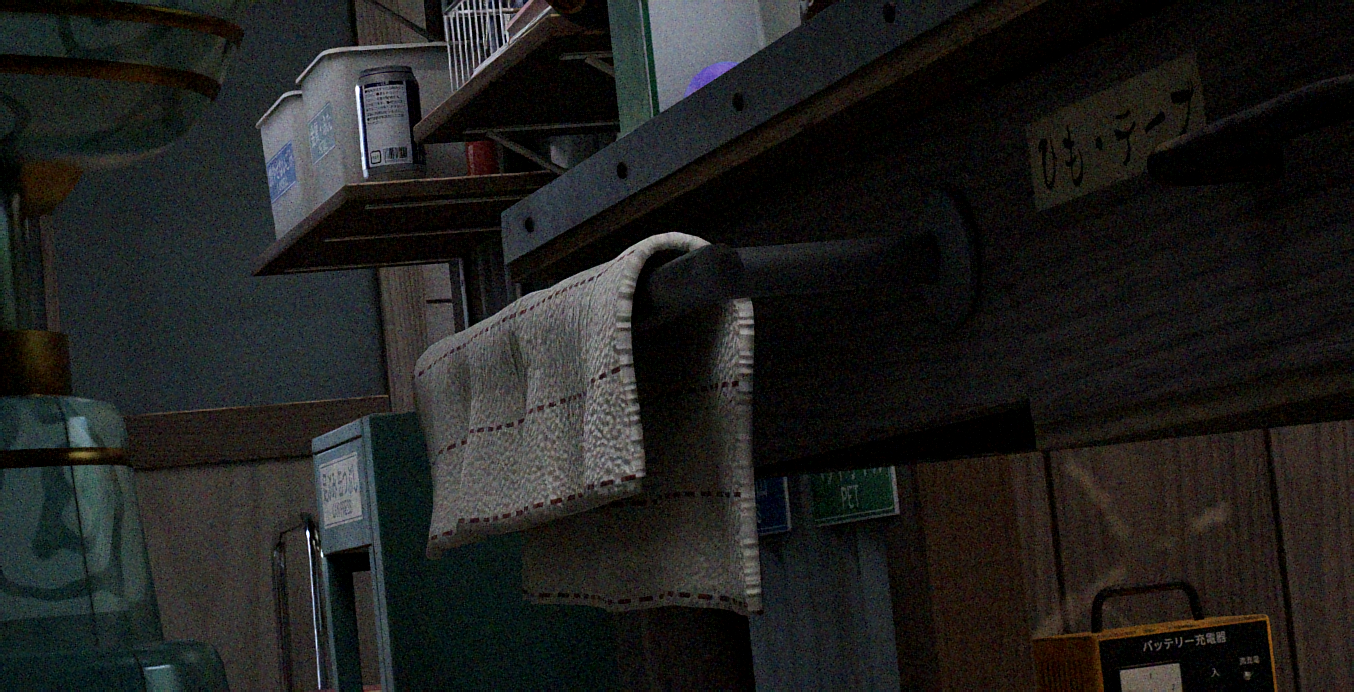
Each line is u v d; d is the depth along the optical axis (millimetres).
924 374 954
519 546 2887
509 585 2878
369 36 5551
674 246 939
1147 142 791
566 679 2873
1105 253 820
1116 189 811
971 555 2417
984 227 903
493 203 3384
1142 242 798
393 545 2861
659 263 974
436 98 3414
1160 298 789
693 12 1267
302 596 5343
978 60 863
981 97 901
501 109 2761
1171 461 2976
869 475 2501
